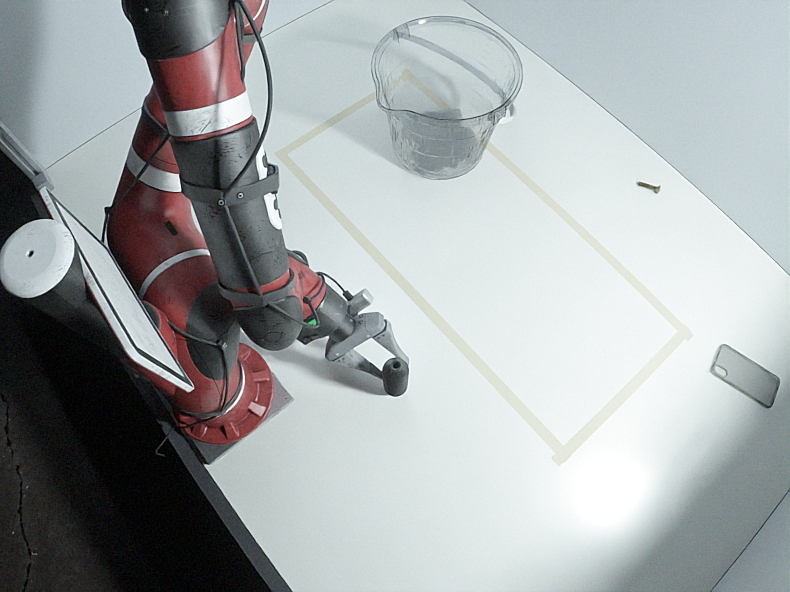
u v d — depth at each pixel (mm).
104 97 1204
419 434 1000
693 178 1219
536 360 1058
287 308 634
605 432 1003
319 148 1252
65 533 1548
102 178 1218
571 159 1250
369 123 1283
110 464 1638
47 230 452
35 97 1070
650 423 1010
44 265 438
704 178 1190
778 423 1008
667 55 1062
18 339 1796
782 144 965
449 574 904
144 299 694
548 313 1097
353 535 928
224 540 1561
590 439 998
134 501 1596
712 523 934
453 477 970
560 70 1355
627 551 918
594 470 975
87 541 1542
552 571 906
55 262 440
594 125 1294
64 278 448
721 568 902
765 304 1111
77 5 982
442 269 1132
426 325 1084
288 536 925
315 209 1186
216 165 498
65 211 565
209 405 821
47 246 446
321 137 1265
